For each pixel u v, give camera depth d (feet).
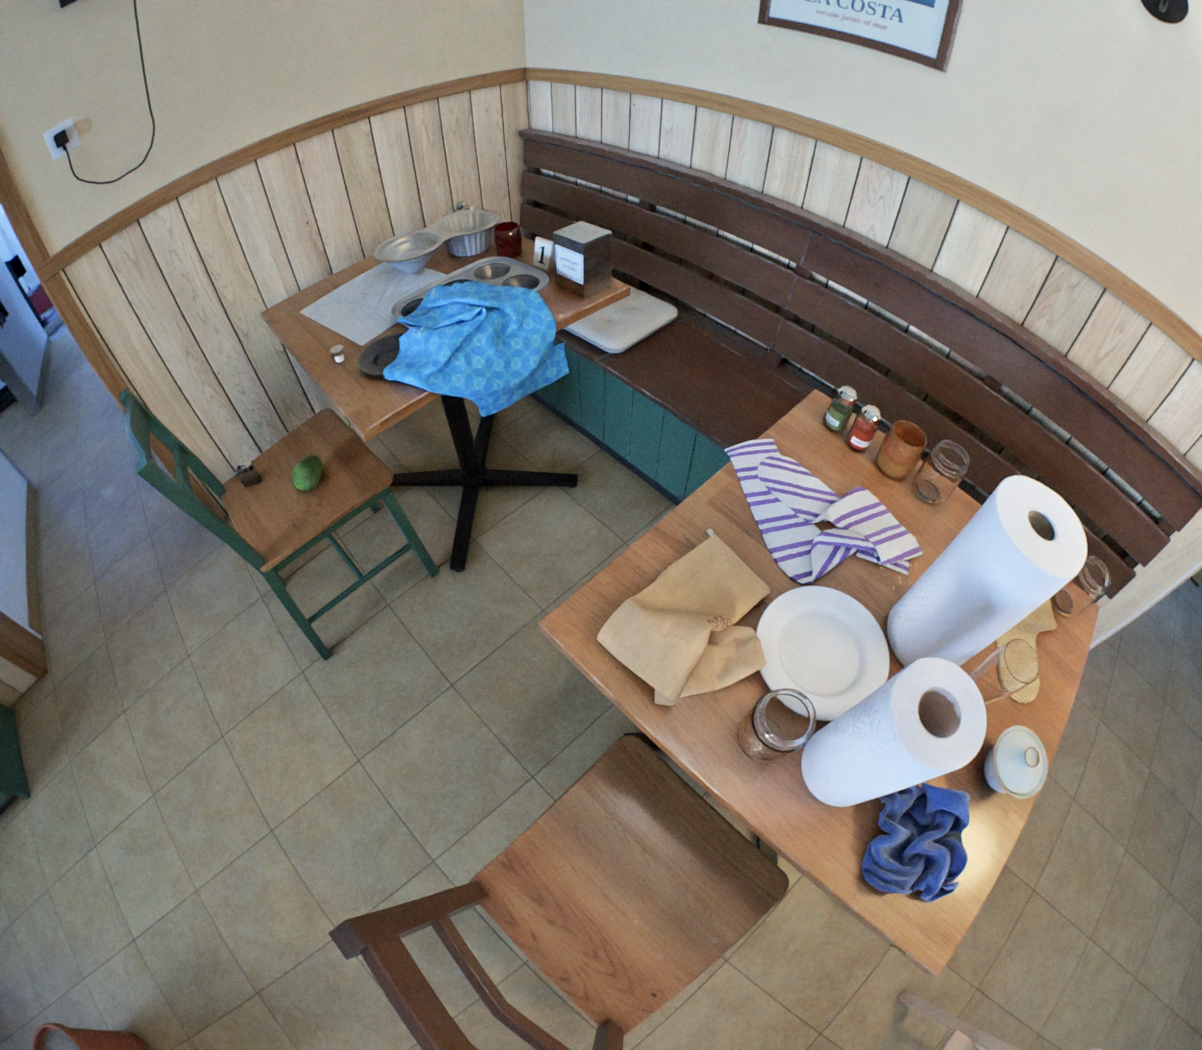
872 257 3.406
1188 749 3.723
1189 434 2.217
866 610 2.225
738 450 2.842
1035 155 2.115
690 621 2.064
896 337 3.687
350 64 3.325
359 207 4.512
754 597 2.250
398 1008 1.121
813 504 2.623
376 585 5.083
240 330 4.403
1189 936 2.413
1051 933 2.963
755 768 1.912
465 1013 2.957
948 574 1.763
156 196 2.874
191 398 4.388
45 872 2.872
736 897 2.362
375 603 4.969
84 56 1.560
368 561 5.239
